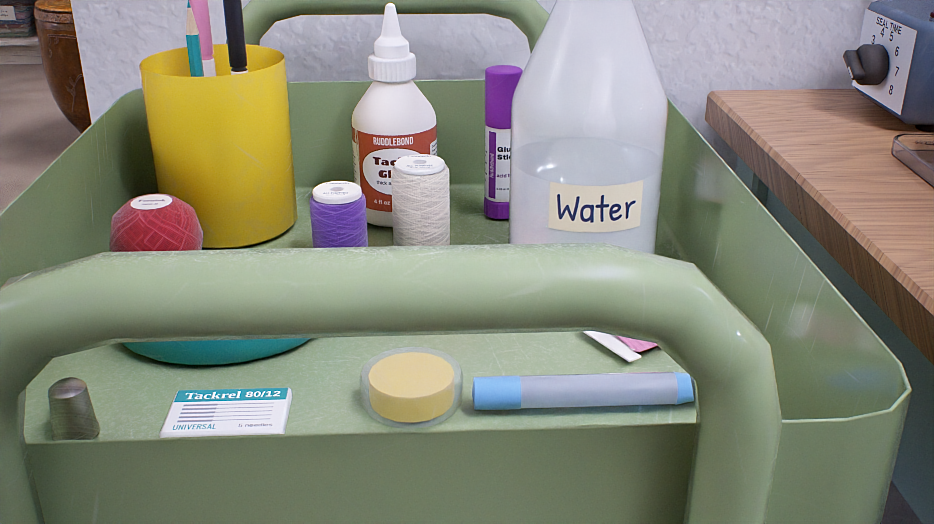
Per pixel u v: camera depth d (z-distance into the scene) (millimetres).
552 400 395
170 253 230
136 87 664
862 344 324
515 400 394
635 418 399
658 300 227
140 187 608
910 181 503
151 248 487
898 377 297
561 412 403
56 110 3303
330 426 394
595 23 661
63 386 375
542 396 395
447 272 225
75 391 374
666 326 230
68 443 262
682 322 230
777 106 630
